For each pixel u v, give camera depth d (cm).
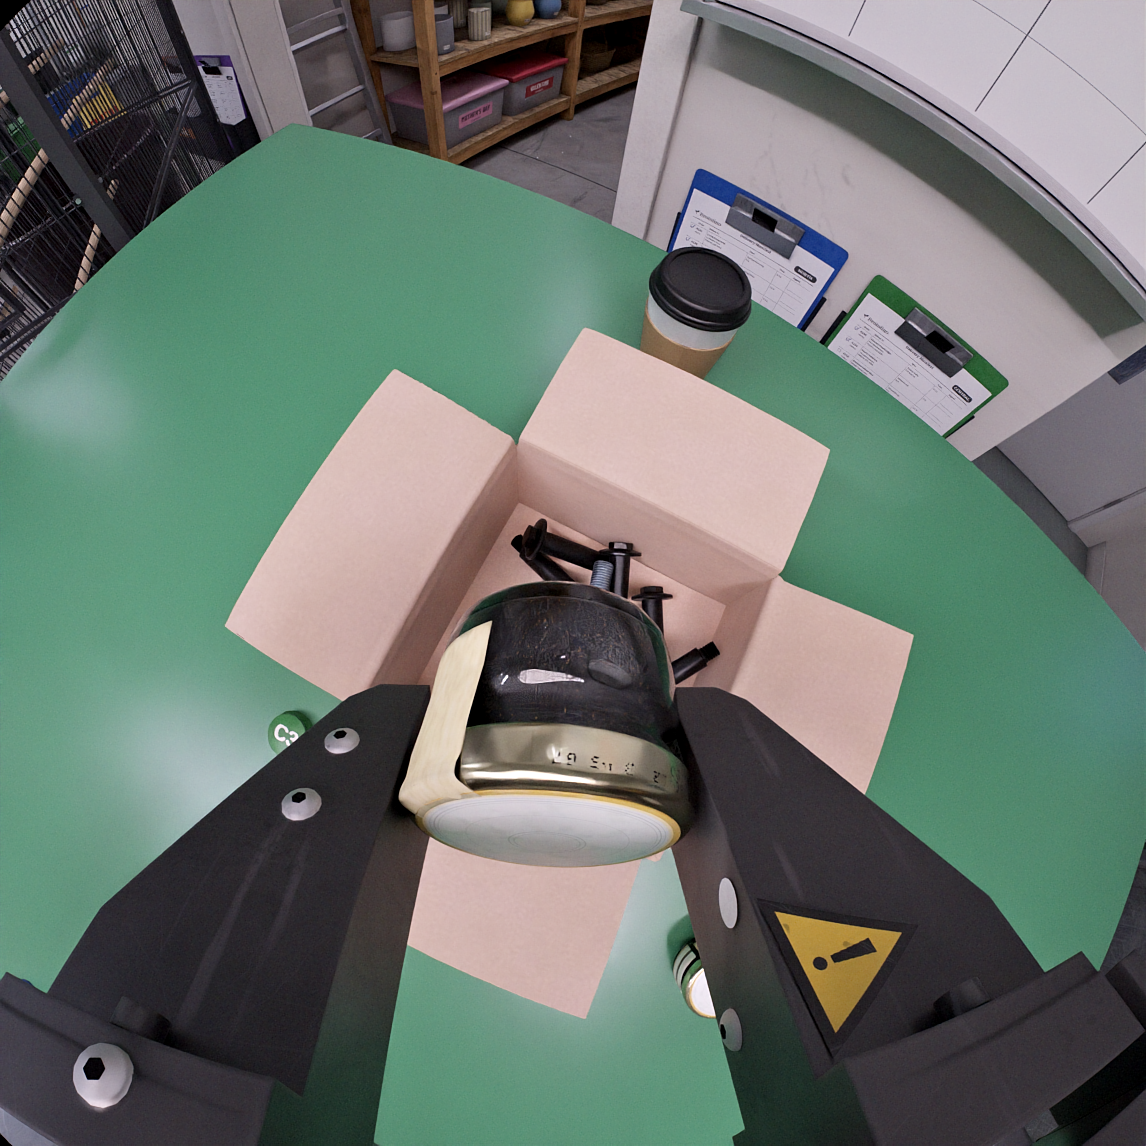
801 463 23.6
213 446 31.1
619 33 189.8
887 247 45.3
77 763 23.9
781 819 6.3
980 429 56.3
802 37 28.4
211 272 35.4
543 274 37.9
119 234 35.3
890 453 37.3
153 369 32.2
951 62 23.0
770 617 23.5
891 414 38.4
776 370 37.9
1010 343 43.7
